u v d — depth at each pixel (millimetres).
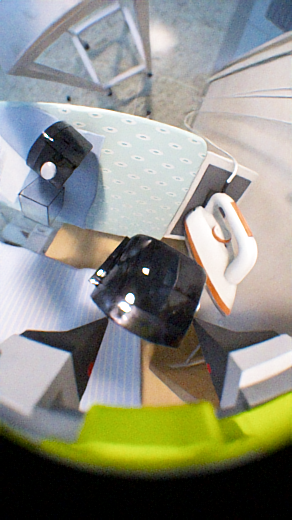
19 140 200
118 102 825
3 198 303
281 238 208
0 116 161
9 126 178
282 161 230
